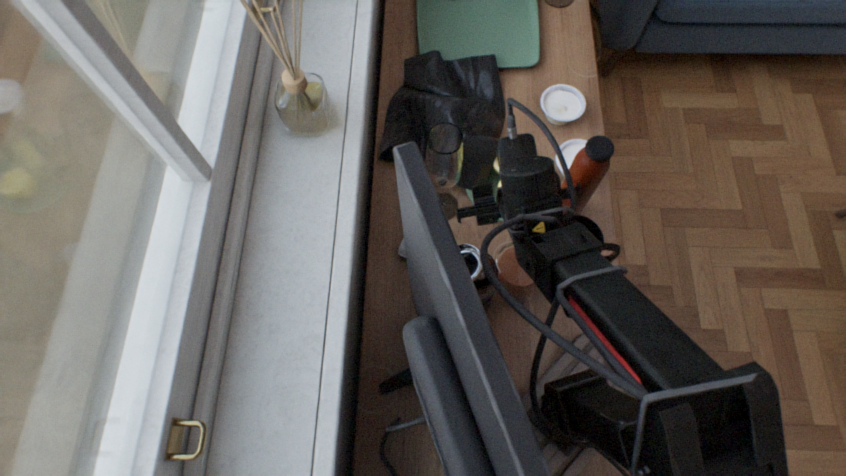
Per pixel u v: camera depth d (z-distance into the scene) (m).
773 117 1.920
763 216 1.775
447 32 1.070
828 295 1.669
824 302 1.661
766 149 1.871
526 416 0.339
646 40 1.764
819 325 1.634
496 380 0.347
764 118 1.919
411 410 0.802
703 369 0.378
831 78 1.978
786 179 1.825
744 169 1.843
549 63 1.039
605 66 1.974
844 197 1.794
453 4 1.097
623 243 1.751
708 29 1.709
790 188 1.812
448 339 0.473
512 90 1.018
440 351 0.490
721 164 1.853
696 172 1.843
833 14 1.612
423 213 0.393
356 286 0.922
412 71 1.029
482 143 0.895
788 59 2.015
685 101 1.955
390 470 0.765
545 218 0.552
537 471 0.326
